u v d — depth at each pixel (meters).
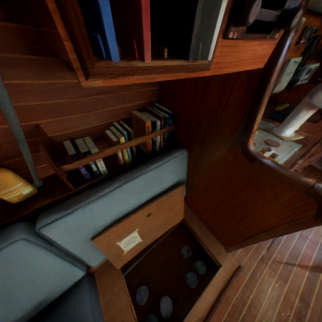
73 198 0.489
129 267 0.969
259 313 0.903
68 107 0.540
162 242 1.103
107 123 0.672
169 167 0.682
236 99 0.438
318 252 1.187
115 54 0.122
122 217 0.616
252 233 0.620
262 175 0.469
